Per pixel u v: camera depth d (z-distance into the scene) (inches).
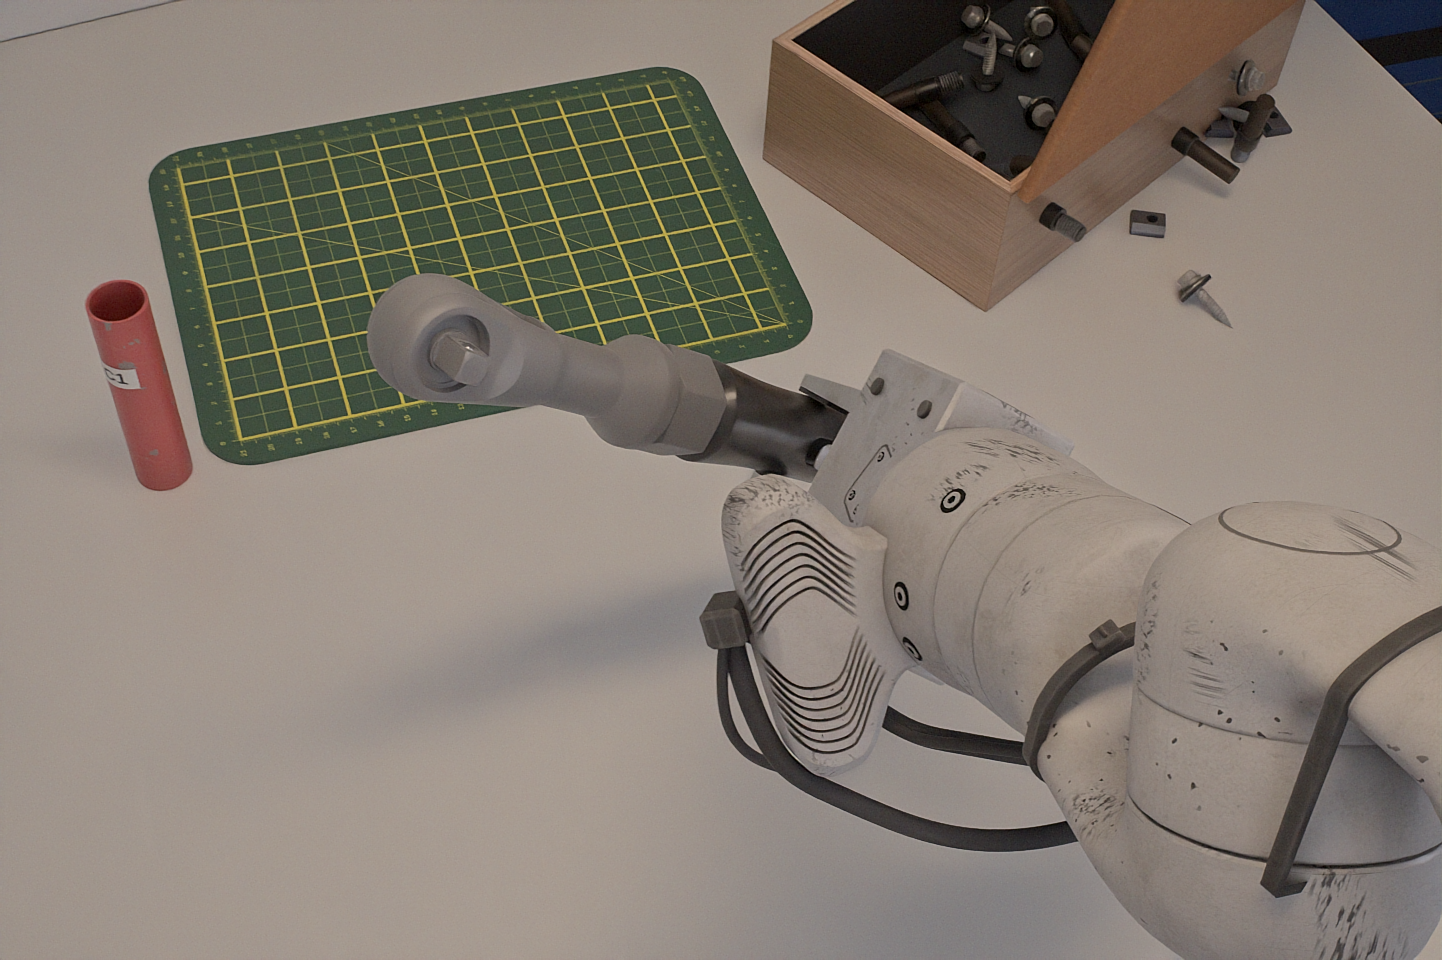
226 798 30.30
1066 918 29.71
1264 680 15.08
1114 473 35.39
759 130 40.89
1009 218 35.91
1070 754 18.24
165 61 41.35
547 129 40.40
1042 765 18.44
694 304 37.41
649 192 39.34
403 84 41.26
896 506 21.70
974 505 20.56
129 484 34.12
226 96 40.74
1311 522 15.92
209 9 42.53
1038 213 36.81
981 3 42.52
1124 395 36.62
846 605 21.63
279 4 42.76
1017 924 29.60
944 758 31.40
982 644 19.39
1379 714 14.21
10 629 32.08
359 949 28.82
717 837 30.29
